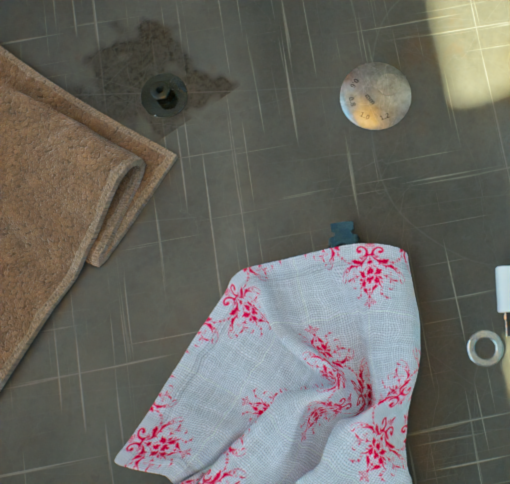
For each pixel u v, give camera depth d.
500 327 0.368
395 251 0.360
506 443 0.357
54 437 0.354
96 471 0.351
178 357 0.362
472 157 0.385
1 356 0.354
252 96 0.390
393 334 0.341
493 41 0.399
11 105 0.364
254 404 0.356
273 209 0.378
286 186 0.381
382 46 0.397
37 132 0.364
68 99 0.382
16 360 0.354
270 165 0.383
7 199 0.363
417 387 0.361
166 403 0.346
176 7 0.399
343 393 0.330
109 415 0.356
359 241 0.368
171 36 0.396
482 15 0.402
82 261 0.363
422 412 0.359
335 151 0.385
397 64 0.395
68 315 0.365
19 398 0.357
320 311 0.366
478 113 0.390
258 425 0.323
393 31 0.399
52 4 0.398
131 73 0.391
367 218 0.378
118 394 0.358
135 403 0.357
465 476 0.353
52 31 0.395
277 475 0.321
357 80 0.390
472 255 0.375
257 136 0.386
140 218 0.376
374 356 0.342
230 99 0.389
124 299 0.367
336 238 0.364
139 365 0.361
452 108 0.391
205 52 0.395
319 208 0.378
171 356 0.362
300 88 0.391
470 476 0.353
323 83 0.392
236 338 0.363
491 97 0.392
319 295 0.367
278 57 0.395
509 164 0.385
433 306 0.369
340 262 0.360
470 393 0.361
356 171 0.383
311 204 0.379
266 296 0.355
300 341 0.342
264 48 0.396
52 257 0.365
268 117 0.388
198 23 0.398
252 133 0.386
